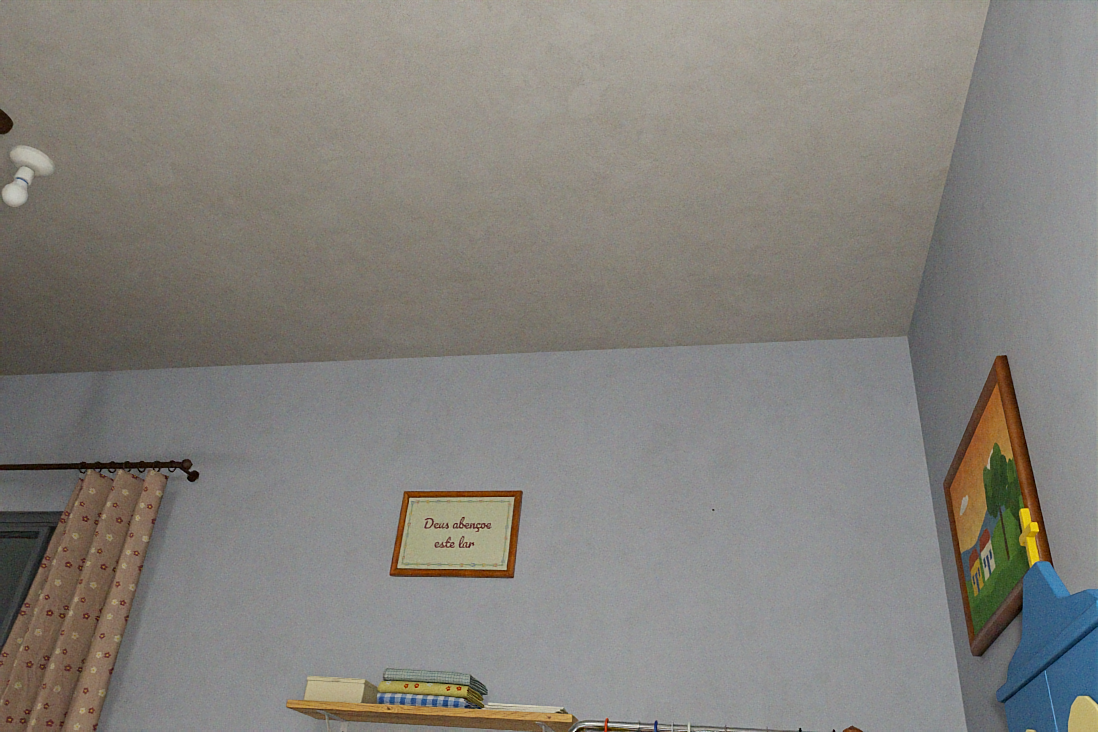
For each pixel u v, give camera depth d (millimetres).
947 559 2309
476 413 2953
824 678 2294
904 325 2711
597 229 2433
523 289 2711
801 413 2700
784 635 2371
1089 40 1251
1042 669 987
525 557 2647
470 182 2309
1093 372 1284
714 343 2889
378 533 2796
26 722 2636
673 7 1800
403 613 2637
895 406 2647
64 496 3143
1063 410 1412
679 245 2464
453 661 2528
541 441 2844
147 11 1917
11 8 1940
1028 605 1041
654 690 2369
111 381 3386
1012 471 1651
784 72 1918
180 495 3037
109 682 2637
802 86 1947
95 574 2792
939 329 2297
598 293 2697
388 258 2630
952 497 2152
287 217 2499
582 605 2533
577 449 2801
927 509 2466
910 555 2410
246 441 3098
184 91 2112
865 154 2108
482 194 2346
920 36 1811
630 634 2461
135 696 2682
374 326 2971
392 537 2778
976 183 1881
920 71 1887
